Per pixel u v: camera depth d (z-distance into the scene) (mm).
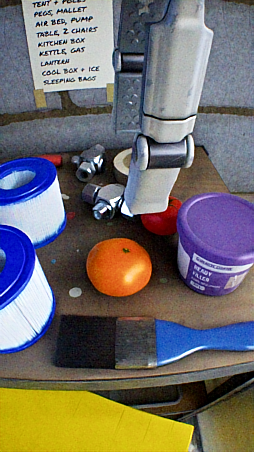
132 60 96
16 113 462
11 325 202
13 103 446
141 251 271
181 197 406
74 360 215
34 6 325
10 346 223
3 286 192
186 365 223
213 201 274
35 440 251
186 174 455
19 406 282
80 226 360
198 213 260
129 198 103
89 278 269
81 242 338
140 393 535
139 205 102
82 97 454
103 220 369
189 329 236
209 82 445
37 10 331
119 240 280
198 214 259
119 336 230
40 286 228
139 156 73
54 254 324
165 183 88
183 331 234
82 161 438
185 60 52
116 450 248
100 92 450
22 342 226
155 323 241
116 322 240
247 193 649
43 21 345
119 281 249
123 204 349
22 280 196
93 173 427
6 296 185
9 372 215
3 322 196
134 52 95
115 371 220
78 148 532
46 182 295
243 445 379
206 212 261
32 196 279
